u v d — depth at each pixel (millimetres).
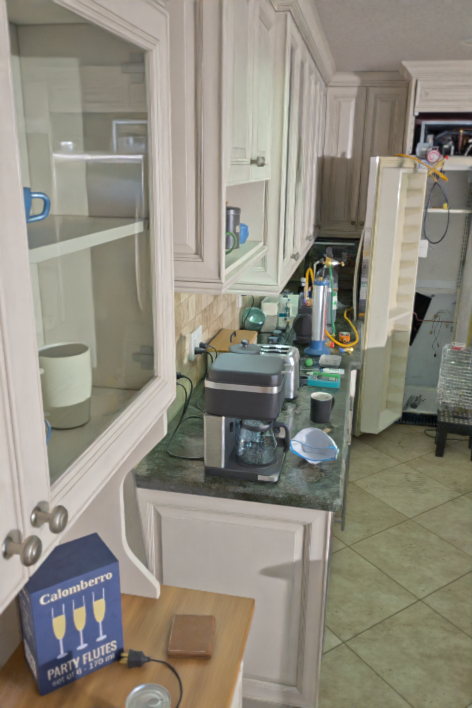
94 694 1136
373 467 3778
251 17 1718
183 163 1536
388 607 2585
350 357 2980
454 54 3350
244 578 1880
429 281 4500
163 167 1064
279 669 1959
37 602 1069
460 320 4407
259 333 3376
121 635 1200
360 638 2414
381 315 3688
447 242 4394
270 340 3182
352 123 4171
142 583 1382
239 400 1729
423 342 4726
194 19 1440
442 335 4680
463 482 3615
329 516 1752
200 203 1561
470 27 2692
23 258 638
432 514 3279
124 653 1201
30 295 656
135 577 1381
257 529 1817
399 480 3627
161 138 1037
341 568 2830
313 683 1951
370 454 3947
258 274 2400
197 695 1138
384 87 4056
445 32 2800
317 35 2802
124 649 1242
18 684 1156
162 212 1072
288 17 2104
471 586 2721
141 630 1293
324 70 3571
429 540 3051
